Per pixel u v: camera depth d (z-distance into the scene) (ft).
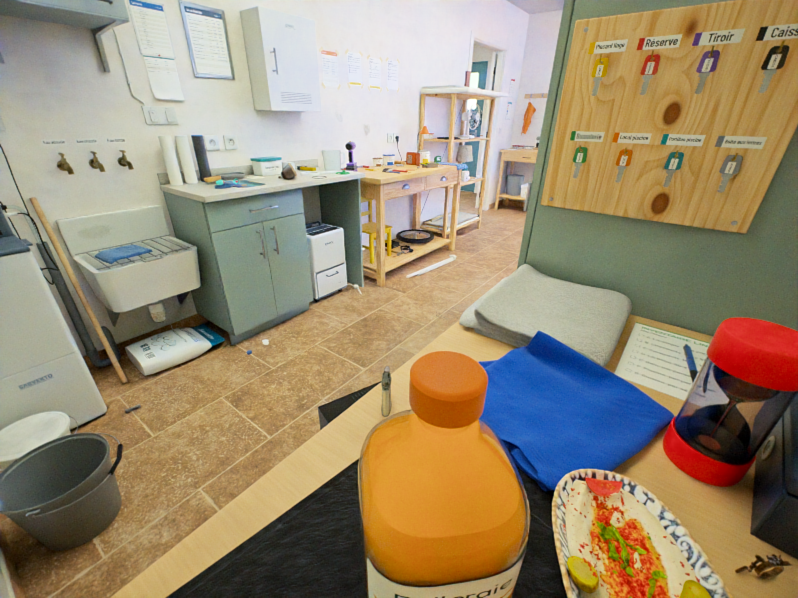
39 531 3.525
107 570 3.623
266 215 6.726
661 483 1.279
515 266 11.271
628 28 1.881
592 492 1.130
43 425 4.471
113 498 4.017
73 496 3.523
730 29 1.672
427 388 0.443
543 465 1.270
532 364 1.779
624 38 1.905
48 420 4.545
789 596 0.979
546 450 1.328
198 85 6.571
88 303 5.749
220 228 6.107
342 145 9.630
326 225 8.880
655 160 2.007
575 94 2.123
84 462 4.208
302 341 7.356
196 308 7.665
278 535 1.091
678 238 2.106
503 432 1.437
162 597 0.957
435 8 10.939
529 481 1.265
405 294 9.378
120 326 6.706
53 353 4.730
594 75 1.989
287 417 5.496
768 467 1.214
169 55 6.093
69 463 4.141
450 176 11.008
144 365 6.093
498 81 15.592
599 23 1.944
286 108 7.415
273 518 1.149
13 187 5.125
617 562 0.961
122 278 5.466
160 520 4.077
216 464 4.740
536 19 15.673
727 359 1.130
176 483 4.488
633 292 2.352
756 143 1.750
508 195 17.974
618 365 1.887
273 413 5.565
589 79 2.057
